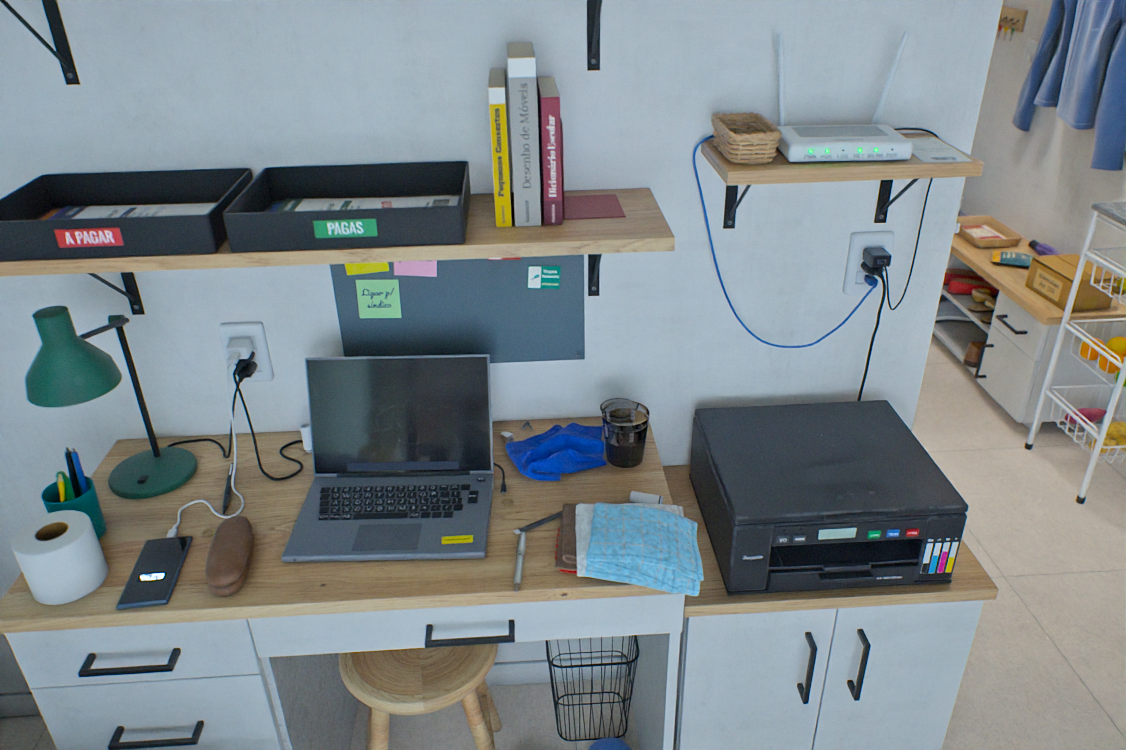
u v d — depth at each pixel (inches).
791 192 60.70
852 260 62.94
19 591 52.10
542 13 54.05
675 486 68.73
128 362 59.24
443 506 57.70
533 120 50.06
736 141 51.84
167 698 54.39
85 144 56.18
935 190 61.30
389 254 50.27
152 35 53.29
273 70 54.70
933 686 62.97
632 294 63.74
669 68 56.13
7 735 78.31
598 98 56.76
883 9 55.20
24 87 54.29
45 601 50.86
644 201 57.01
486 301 62.82
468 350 64.66
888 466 59.14
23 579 53.03
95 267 49.56
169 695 54.28
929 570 57.65
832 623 59.24
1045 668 82.89
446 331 63.78
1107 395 116.24
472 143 57.67
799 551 57.98
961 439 117.79
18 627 50.22
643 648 69.54
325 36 53.92
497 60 55.23
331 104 55.91
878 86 57.53
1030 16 130.76
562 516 56.39
